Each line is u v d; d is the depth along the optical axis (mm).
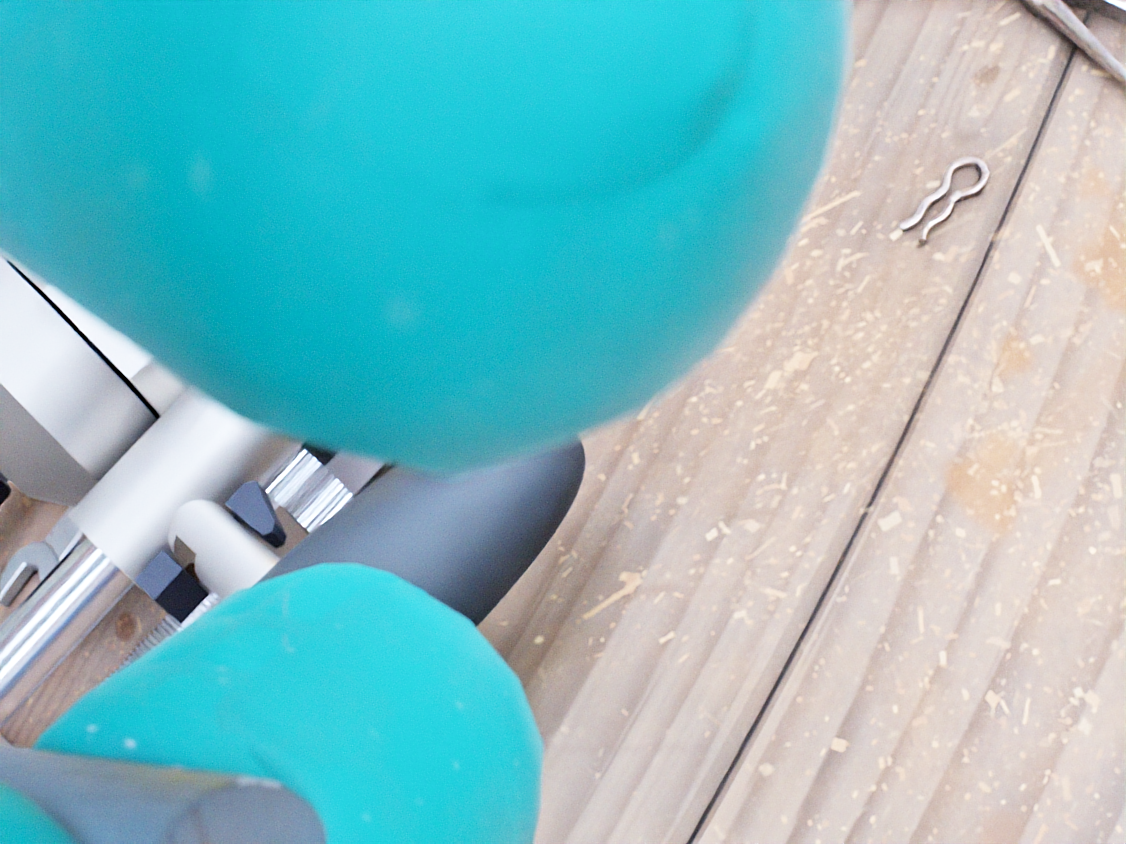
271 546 357
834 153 398
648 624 343
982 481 321
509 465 305
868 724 302
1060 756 276
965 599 307
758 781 306
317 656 58
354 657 59
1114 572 293
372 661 60
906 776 291
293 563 300
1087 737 276
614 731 331
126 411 351
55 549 451
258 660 57
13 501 486
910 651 307
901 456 336
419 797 55
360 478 376
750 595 335
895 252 370
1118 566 293
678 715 326
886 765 294
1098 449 311
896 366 351
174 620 361
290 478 367
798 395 360
